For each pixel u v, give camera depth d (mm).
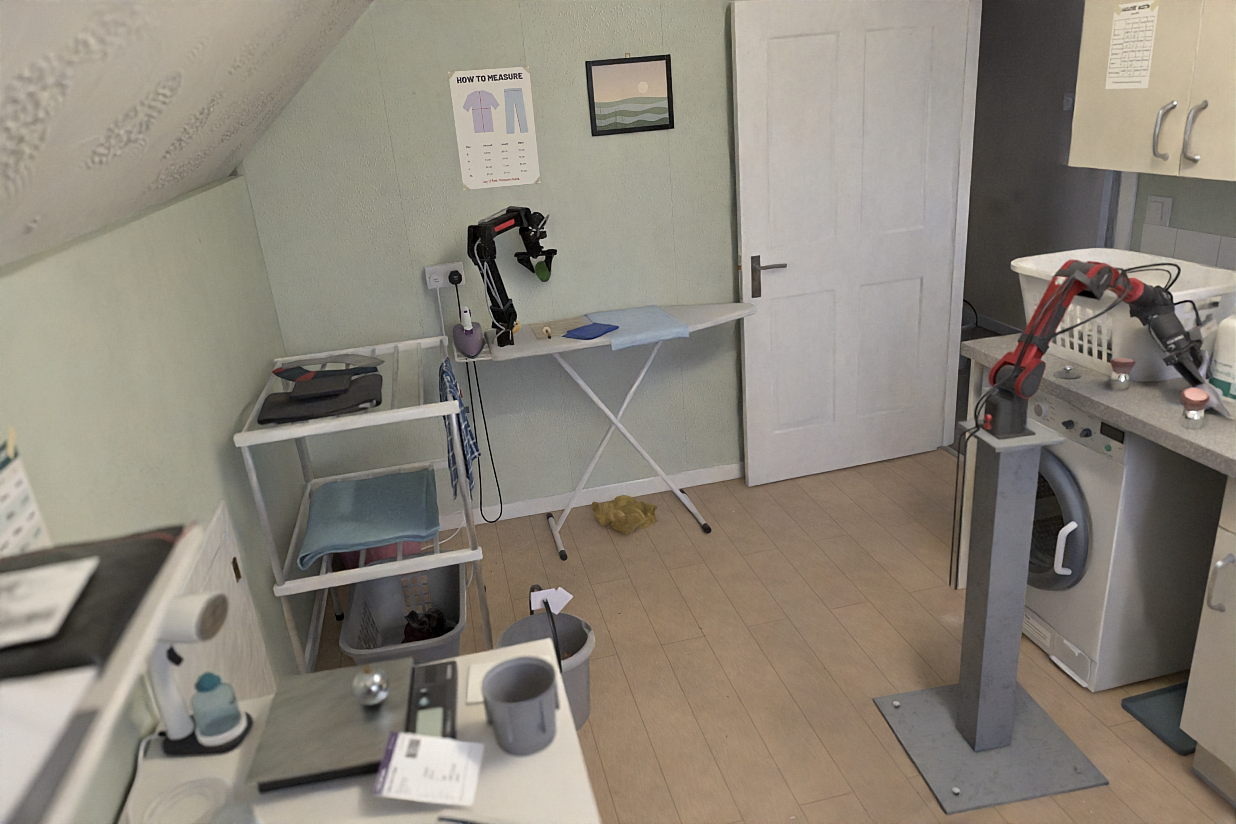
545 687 1407
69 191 1381
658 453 3838
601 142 3328
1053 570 2449
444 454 3612
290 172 3117
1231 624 1908
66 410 1383
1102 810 2077
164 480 1778
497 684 1397
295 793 1316
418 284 3353
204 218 2435
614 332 3184
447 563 2379
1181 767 2180
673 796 2227
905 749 2301
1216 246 2444
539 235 3254
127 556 952
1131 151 2318
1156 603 2371
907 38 3354
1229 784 2062
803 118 3352
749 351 3623
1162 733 2288
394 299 3352
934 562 3161
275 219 3158
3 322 1229
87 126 1215
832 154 3437
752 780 2256
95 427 1483
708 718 2488
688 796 2223
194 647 1760
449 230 3311
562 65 3203
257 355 2832
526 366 3564
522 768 1326
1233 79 2001
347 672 1514
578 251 3451
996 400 1948
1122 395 2164
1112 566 2286
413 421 3534
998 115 5365
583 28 3176
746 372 3653
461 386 3530
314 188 3153
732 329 3717
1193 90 2107
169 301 1999
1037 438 1938
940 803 2125
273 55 2078
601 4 3163
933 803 2138
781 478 3876
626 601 3088
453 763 1312
